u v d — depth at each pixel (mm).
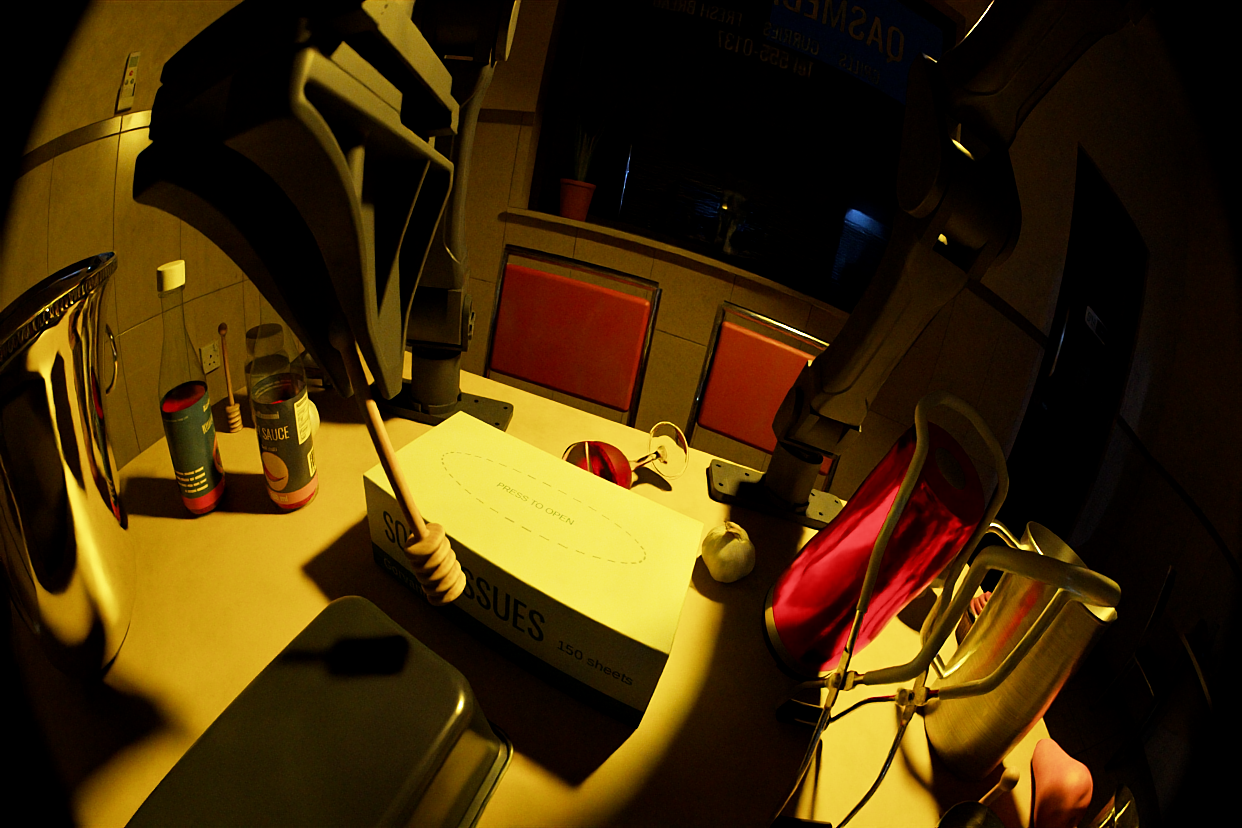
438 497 251
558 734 214
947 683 232
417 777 120
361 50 75
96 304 71
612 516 281
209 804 59
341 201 73
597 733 221
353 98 59
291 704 117
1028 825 122
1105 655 996
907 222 236
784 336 1403
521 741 204
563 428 522
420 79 86
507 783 181
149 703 91
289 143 51
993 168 185
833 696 166
